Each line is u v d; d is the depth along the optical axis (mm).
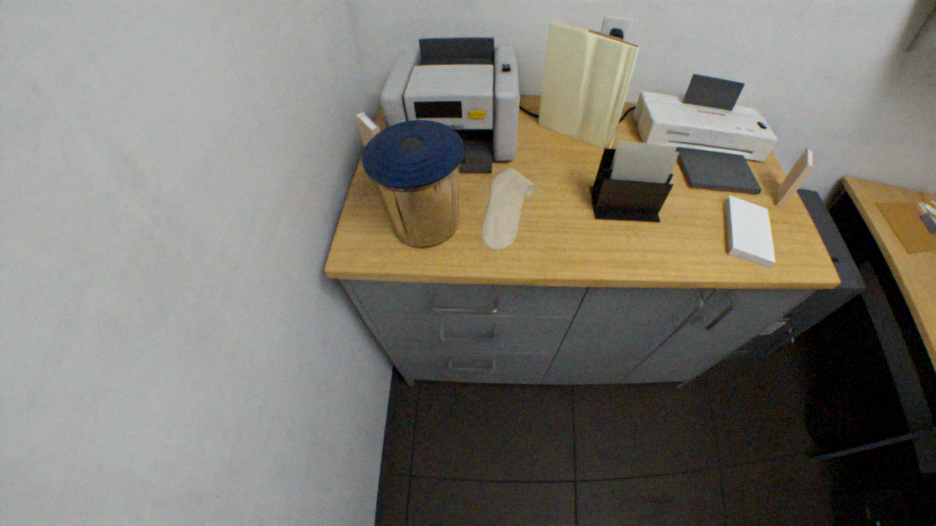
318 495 702
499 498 1199
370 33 833
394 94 674
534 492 1206
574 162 815
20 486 153
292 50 572
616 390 1403
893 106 779
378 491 1131
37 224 190
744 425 1277
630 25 773
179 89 336
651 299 758
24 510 151
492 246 690
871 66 702
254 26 453
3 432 150
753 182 760
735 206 712
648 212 724
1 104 148
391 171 545
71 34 190
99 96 234
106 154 253
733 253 664
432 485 1227
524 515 1162
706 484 1168
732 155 811
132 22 250
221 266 446
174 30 307
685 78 876
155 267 328
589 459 1262
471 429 1341
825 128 914
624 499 1171
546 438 1314
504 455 1285
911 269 803
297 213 657
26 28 152
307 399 693
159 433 315
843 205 1132
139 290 305
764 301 755
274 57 521
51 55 178
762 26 707
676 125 773
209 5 351
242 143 473
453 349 1048
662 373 1214
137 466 275
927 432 653
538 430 1332
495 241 696
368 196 770
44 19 164
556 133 872
